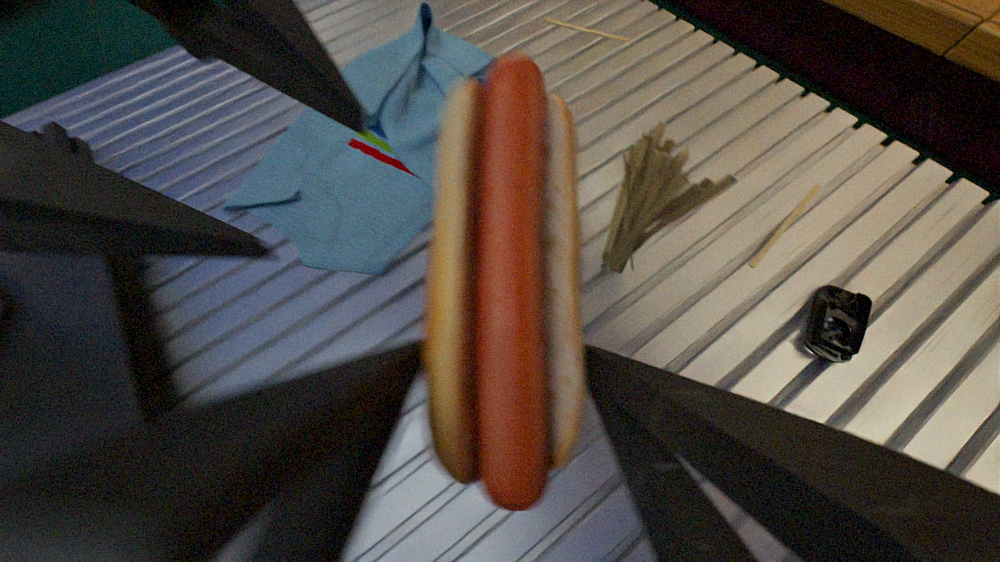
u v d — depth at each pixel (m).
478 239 0.108
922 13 0.424
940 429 0.261
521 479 0.076
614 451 0.082
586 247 0.360
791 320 0.314
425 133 0.401
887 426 0.264
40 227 0.072
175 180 0.424
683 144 0.409
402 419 0.086
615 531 0.248
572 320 0.097
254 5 0.083
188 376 0.318
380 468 0.074
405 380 0.086
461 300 0.090
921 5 0.421
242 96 0.486
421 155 0.404
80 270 0.319
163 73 0.520
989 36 0.393
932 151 0.552
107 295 0.306
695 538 0.060
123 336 0.291
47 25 2.387
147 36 2.242
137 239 0.076
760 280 0.320
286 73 0.099
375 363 0.072
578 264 0.104
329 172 0.409
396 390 0.080
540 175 0.098
